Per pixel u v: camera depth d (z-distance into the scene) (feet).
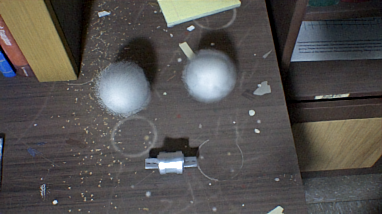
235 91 2.028
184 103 1.998
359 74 2.944
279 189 1.779
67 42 1.927
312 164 3.747
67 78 2.050
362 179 4.355
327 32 2.619
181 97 2.015
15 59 1.958
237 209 1.738
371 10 2.178
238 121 1.945
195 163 1.784
